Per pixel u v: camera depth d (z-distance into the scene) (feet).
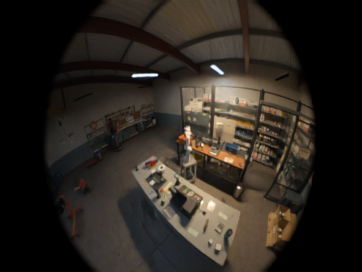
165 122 23.712
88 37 3.087
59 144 7.211
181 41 7.294
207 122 8.268
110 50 6.540
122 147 15.836
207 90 13.306
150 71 13.782
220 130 7.419
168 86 18.785
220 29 4.684
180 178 5.811
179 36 6.458
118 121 17.900
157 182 5.611
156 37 5.934
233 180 6.859
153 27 5.106
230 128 6.811
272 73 5.851
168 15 3.981
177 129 21.333
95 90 12.087
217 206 3.905
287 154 3.508
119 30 3.575
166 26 5.118
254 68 7.362
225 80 10.781
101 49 5.641
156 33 5.930
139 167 6.897
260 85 7.599
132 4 2.465
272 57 4.455
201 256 3.380
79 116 10.433
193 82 14.476
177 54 8.555
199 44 7.466
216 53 8.362
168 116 22.082
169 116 21.822
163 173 6.225
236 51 6.777
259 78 7.376
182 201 4.166
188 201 3.843
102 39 4.381
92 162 11.676
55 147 6.397
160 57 10.361
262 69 6.647
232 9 2.501
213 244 2.493
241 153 7.458
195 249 3.394
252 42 4.397
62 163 7.872
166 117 22.752
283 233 2.018
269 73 6.153
